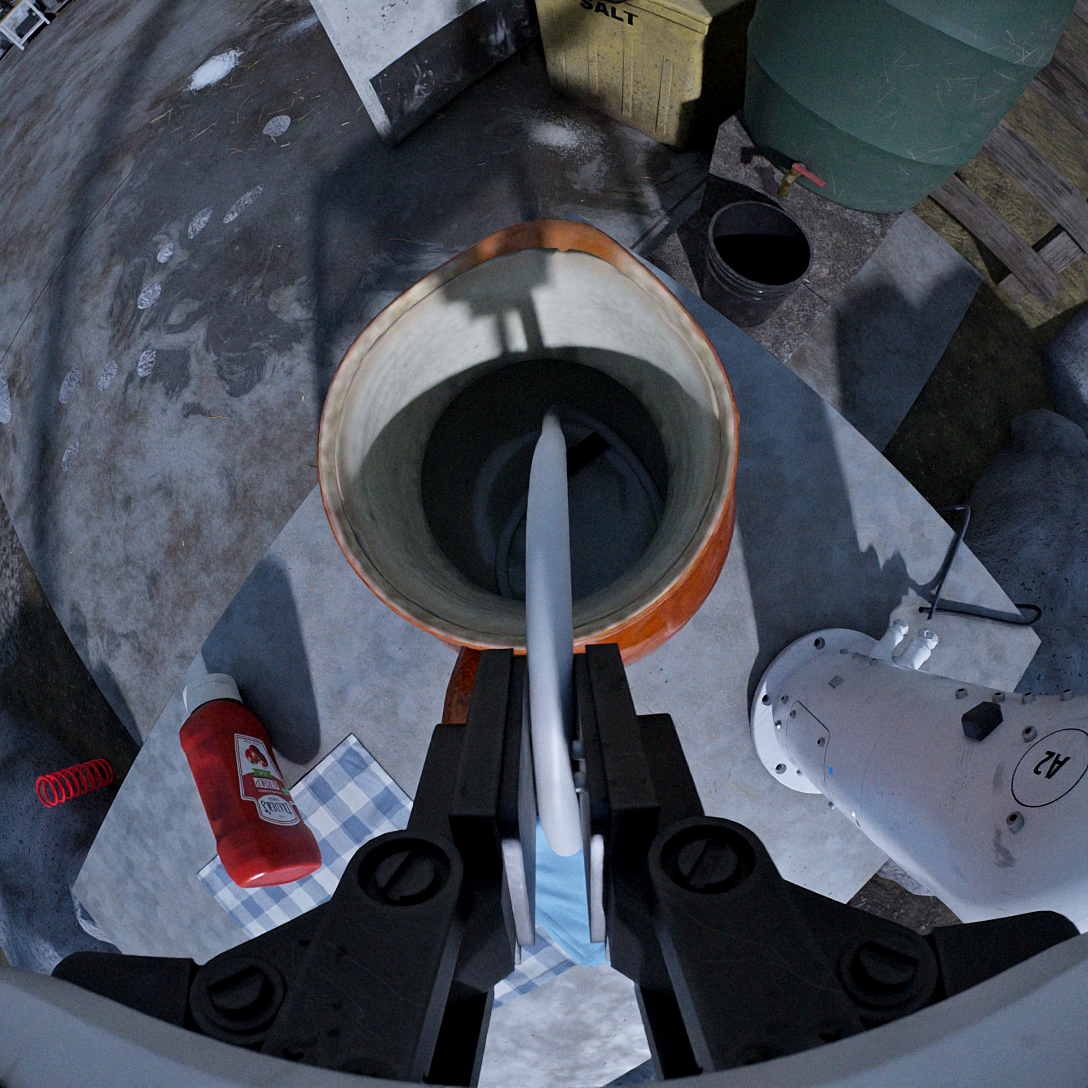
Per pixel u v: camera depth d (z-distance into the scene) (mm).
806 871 356
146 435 1524
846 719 254
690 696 376
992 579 357
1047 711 128
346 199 1514
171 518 1490
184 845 403
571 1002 363
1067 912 73
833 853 355
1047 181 817
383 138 1466
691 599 229
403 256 1474
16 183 1858
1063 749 104
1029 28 320
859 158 790
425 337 170
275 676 404
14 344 1676
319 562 407
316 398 1465
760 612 375
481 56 1410
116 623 1491
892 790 187
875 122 677
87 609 1509
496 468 339
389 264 1476
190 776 407
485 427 328
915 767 177
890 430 1315
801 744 301
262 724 403
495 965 50
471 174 1478
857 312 1343
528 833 67
